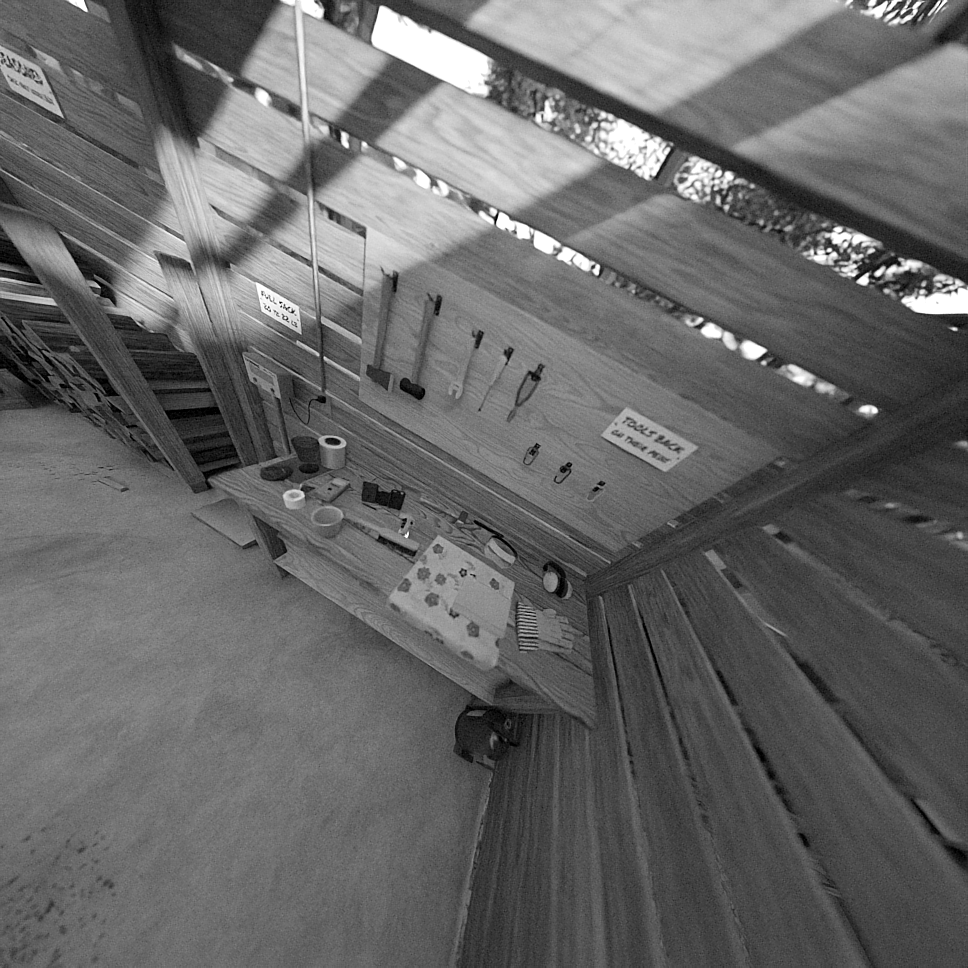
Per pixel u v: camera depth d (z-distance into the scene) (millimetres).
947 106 305
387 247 653
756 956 324
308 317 894
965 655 318
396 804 854
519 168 496
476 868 784
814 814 345
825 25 306
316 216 693
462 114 485
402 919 703
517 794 812
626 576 919
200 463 1365
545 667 695
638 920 430
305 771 826
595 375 633
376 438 1119
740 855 378
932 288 7237
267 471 772
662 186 442
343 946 643
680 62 354
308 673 1013
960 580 351
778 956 312
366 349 856
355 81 516
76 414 1404
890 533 434
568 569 1112
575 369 643
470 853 841
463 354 734
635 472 733
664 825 469
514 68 427
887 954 264
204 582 1095
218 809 712
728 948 344
